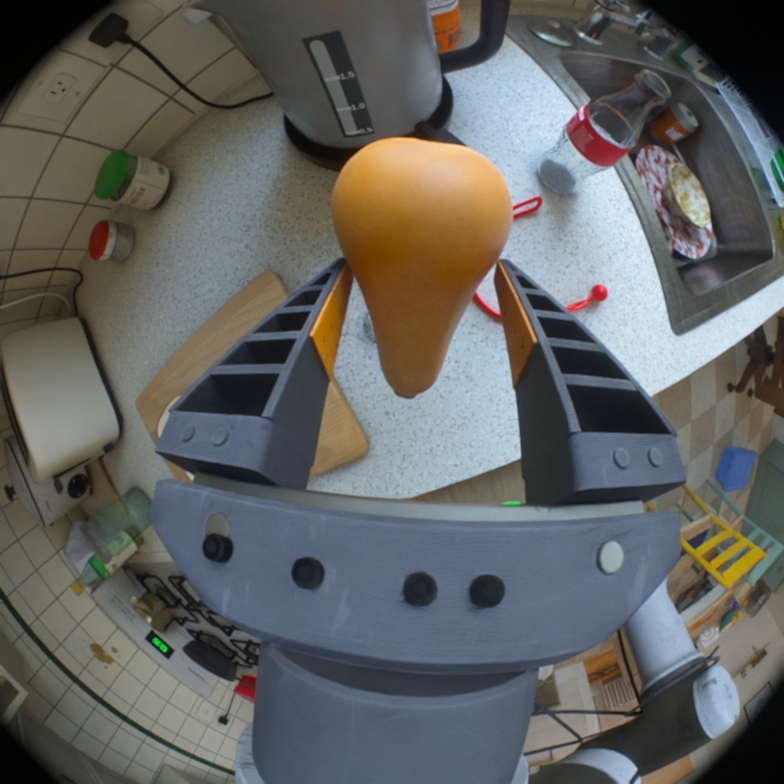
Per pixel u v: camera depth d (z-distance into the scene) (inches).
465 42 5.05
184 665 23.61
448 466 11.84
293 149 8.45
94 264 11.49
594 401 2.37
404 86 4.52
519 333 3.10
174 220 10.06
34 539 14.27
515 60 5.04
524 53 4.66
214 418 2.39
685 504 43.76
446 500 16.96
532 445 2.73
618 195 6.76
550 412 2.33
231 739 21.24
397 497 12.73
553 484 2.15
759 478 31.97
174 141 8.41
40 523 12.02
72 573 17.56
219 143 8.47
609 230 7.48
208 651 23.53
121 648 18.17
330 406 11.06
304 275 10.26
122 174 6.17
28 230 5.17
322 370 3.53
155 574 23.19
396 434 11.75
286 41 2.39
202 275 10.83
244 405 3.38
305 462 3.10
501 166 7.62
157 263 10.92
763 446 31.30
